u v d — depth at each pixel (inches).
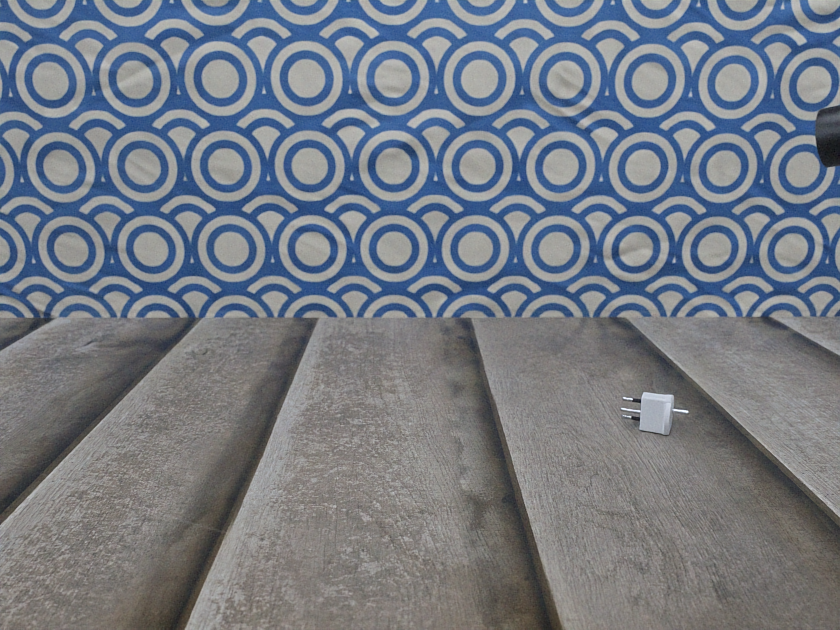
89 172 38.01
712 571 17.87
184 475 22.67
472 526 19.95
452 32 36.31
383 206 38.80
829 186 38.83
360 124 37.55
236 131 37.54
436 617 16.27
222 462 23.55
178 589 17.15
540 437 25.50
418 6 35.92
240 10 35.83
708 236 39.54
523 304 40.51
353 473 22.90
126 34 36.05
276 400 28.72
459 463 23.59
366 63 36.68
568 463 23.58
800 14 36.24
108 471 22.85
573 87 37.17
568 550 18.82
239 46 36.33
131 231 38.97
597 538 19.35
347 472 22.96
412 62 36.70
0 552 18.45
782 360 33.51
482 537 19.42
